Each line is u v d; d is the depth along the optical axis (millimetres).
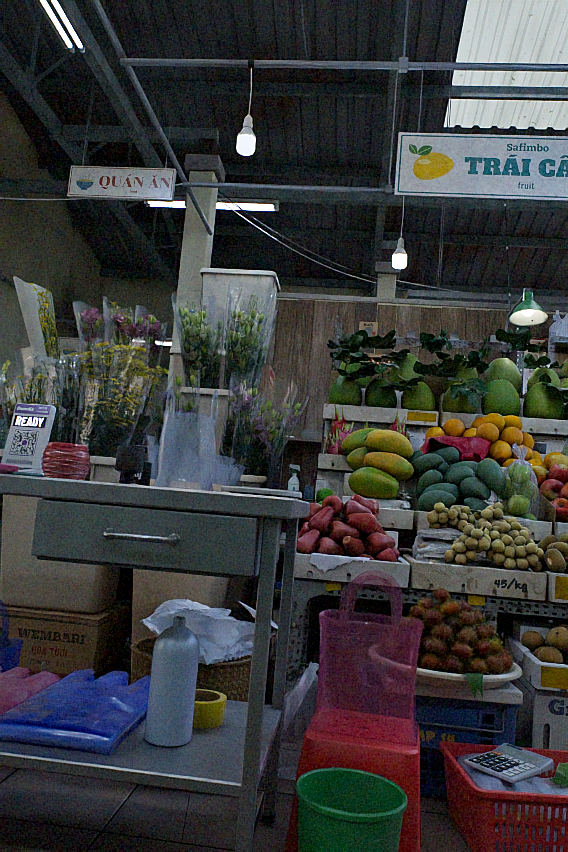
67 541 1135
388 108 4890
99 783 1603
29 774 1620
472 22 6089
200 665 1605
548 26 6058
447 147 3053
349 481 2491
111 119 7647
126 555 1123
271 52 6622
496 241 8771
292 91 6869
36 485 1150
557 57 6354
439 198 5912
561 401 3047
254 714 1091
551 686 1744
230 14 6298
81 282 9825
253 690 1096
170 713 1218
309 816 1095
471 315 5105
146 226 9280
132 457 1361
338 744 1289
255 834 1419
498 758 1528
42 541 1140
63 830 1367
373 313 5181
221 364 3286
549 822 1368
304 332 5217
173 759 1159
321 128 7429
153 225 8333
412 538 2396
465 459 2668
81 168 5046
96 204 9074
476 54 6401
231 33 6482
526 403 3093
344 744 1287
